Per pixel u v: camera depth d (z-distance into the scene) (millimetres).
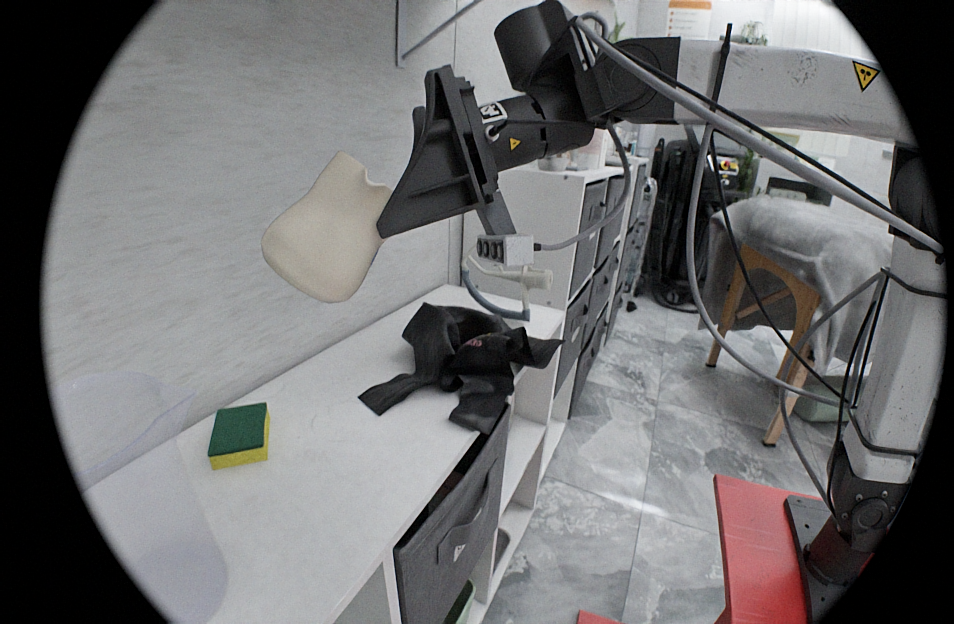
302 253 273
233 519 335
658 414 1510
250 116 433
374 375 573
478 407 507
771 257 1330
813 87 232
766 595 327
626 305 2545
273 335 538
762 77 246
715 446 1349
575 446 1324
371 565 315
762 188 2373
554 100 320
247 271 480
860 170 2379
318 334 618
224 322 465
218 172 416
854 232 1035
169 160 363
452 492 426
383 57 603
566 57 311
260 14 405
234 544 312
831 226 1104
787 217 1290
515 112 312
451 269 970
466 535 457
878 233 1143
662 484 1182
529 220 890
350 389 538
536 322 778
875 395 276
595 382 1693
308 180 535
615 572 911
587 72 287
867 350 307
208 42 363
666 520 1057
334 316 642
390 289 765
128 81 302
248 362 509
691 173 2408
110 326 343
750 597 327
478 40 845
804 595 320
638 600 844
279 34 435
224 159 418
